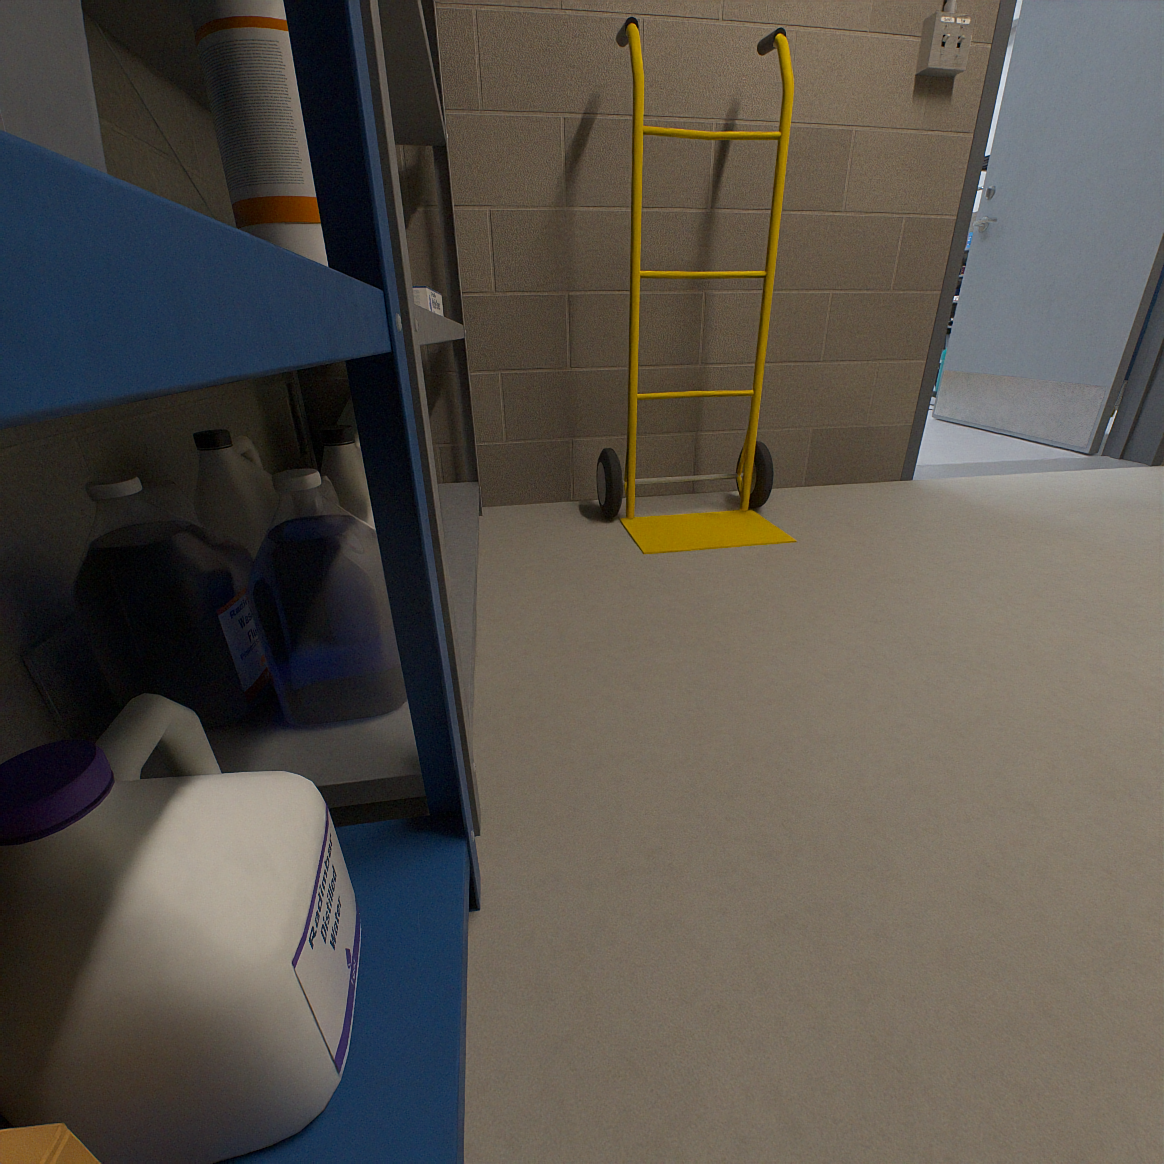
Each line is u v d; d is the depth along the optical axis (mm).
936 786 652
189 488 937
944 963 467
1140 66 1968
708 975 465
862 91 1434
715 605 1095
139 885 229
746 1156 358
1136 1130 360
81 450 692
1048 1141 358
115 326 79
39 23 162
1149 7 1917
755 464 1590
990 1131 365
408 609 420
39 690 599
